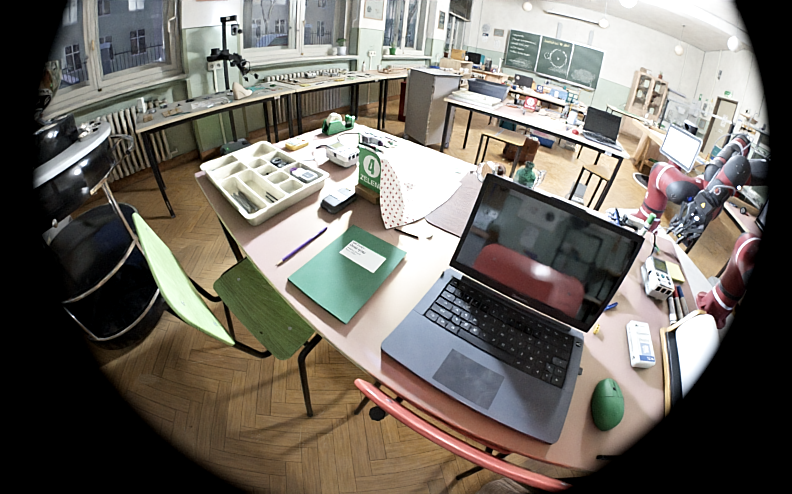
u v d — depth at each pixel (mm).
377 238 546
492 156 2837
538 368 275
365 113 3891
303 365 490
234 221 533
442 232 596
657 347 247
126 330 481
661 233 850
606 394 192
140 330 550
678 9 2117
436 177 837
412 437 535
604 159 3235
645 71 4467
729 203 772
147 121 1095
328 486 328
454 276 457
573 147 3387
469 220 452
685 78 3870
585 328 312
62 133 345
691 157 631
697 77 3589
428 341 330
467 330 350
